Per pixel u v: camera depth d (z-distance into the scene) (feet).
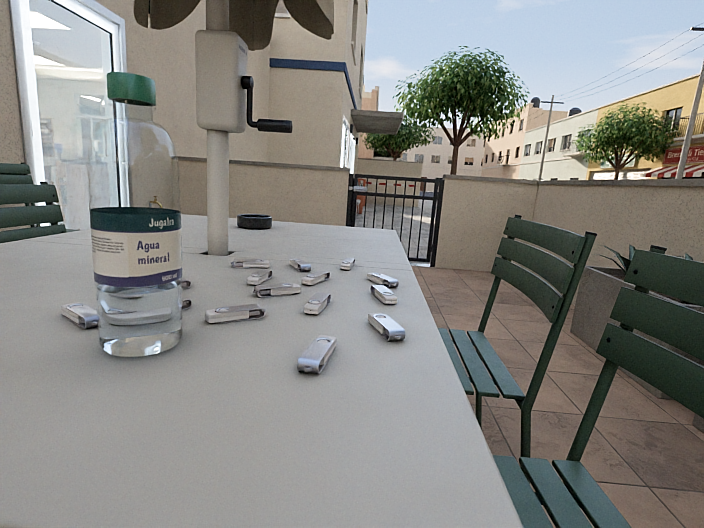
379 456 0.737
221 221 2.407
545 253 3.207
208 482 0.648
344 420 0.840
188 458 0.699
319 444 0.759
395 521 0.598
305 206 14.546
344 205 14.456
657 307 1.943
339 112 26.279
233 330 1.279
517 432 4.953
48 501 0.591
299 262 2.179
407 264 2.533
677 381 1.773
